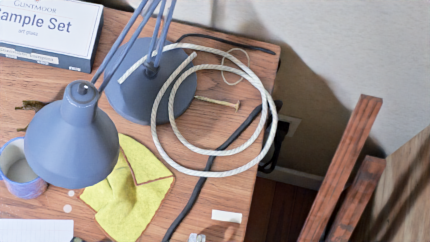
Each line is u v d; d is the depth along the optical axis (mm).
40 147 1213
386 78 1596
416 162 1664
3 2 1511
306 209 2211
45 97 1510
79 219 1427
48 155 1207
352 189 1338
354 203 1359
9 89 1517
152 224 1423
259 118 1491
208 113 1495
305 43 1552
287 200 2220
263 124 1476
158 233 1417
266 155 2120
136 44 1527
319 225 1417
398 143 1853
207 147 1472
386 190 1794
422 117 1707
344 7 1408
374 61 1548
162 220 1425
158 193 1436
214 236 1414
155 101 1474
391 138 1838
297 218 2202
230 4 1492
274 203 2217
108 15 1570
